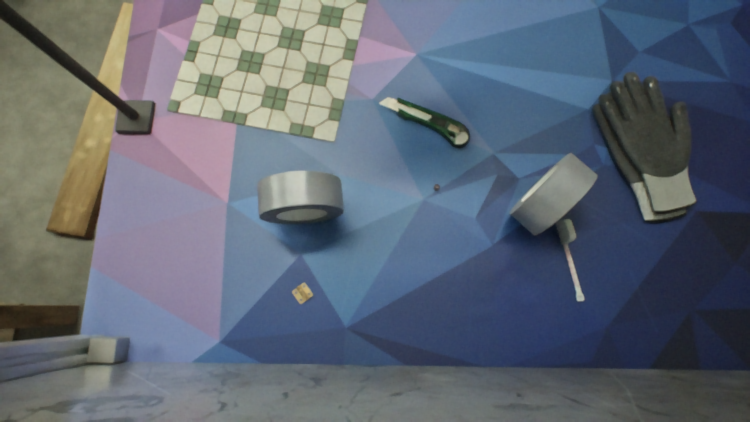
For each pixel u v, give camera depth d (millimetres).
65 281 1571
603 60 778
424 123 735
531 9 801
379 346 665
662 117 715
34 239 1604
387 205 715
